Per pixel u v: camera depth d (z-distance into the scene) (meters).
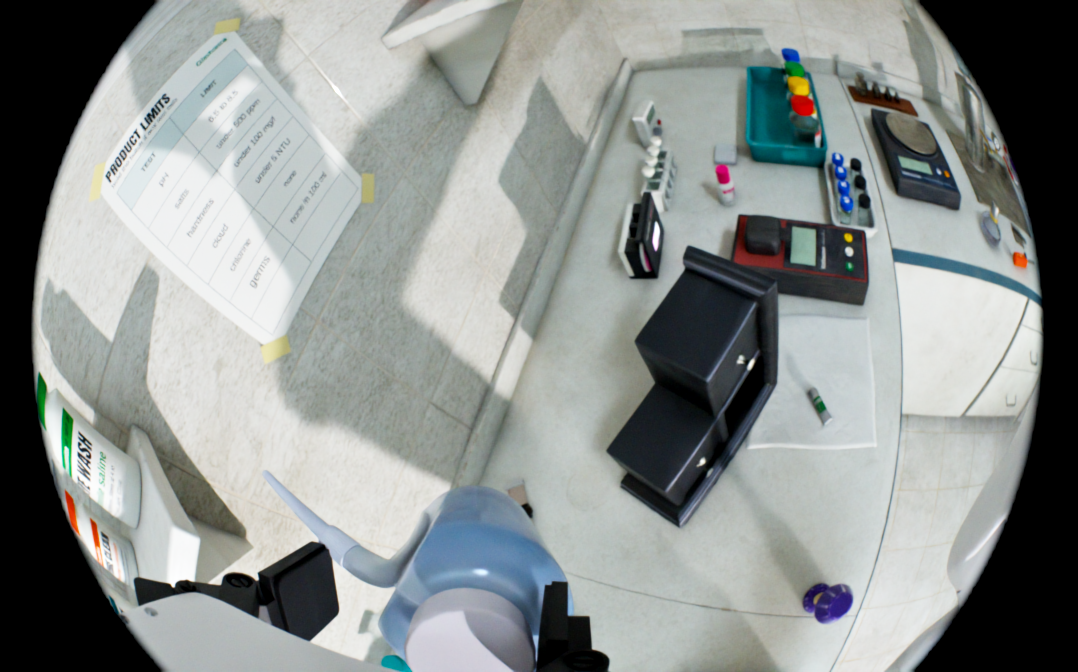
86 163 0.145
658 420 0.498
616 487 0.594
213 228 0.318
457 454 0.655
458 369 0.644
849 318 0.551
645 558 0.525
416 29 0.416
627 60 1.072
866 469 0.442
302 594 0.107
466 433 0.670
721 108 0.889
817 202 0.668
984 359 0.613
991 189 0.423
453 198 0.601
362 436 0.502
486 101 0.631
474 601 0.111
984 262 0.422
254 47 0.298
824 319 0.571
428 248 0.572
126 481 0.165
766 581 0.437
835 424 0.495
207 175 0.300
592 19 0.911
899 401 0.456
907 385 0.901
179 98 0.240
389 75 0.468
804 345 0.570
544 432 0.684
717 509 0.519
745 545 0.477
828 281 0.544
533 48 0.718
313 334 0.437
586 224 0.867
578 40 0.858
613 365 0.692
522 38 0.686
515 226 0.731
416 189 0.542
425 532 0.219
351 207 0.459
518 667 0.102
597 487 0.605
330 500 0.460
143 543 0.154
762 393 0.550
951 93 0.497
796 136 0.685
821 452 0.488
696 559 0.496
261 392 0.384
